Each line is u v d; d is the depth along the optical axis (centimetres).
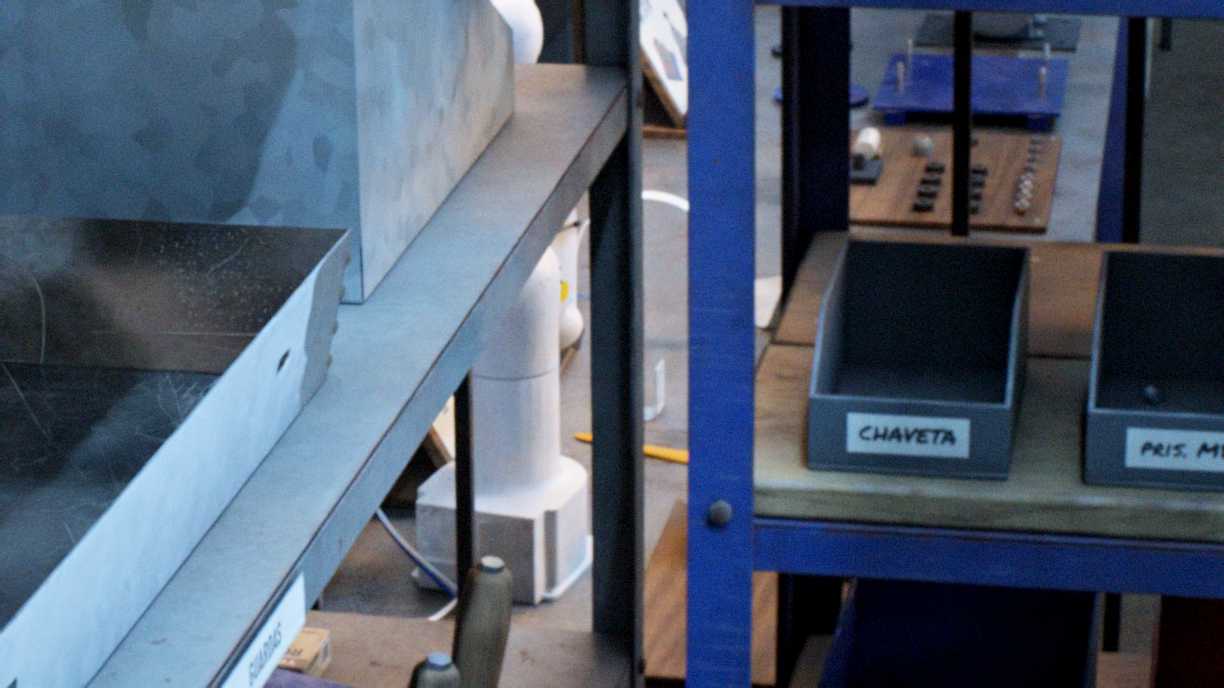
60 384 151.0
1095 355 163.3
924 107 387.1
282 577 128.2
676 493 282.4
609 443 208.5
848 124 204.1
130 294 151.7
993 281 177.4
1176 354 175.0
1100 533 161.3
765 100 403.8
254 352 133.9
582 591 263.7
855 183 363.6
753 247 162.4
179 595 127.1
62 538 133.1
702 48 160.2
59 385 150.8
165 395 148.7
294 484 137.5
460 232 169.9
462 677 195.5
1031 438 169.4
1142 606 437.2
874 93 404.1
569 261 273.6
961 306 178.4
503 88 188.2
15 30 161.1
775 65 419.9
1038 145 374.8
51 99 161.6
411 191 167.7
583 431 298.2
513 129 188.3
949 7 155.7
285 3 156.1
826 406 165.9
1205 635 187.1
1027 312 175.6
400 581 268.1
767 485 166.6
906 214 352.2
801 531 166.3
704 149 161.7
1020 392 172.2
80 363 152.9
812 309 191.6
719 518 166.9
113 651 122.4
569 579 264.7
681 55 400.3
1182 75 701.1
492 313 163.0
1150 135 657.5
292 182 158.7
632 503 205.7
